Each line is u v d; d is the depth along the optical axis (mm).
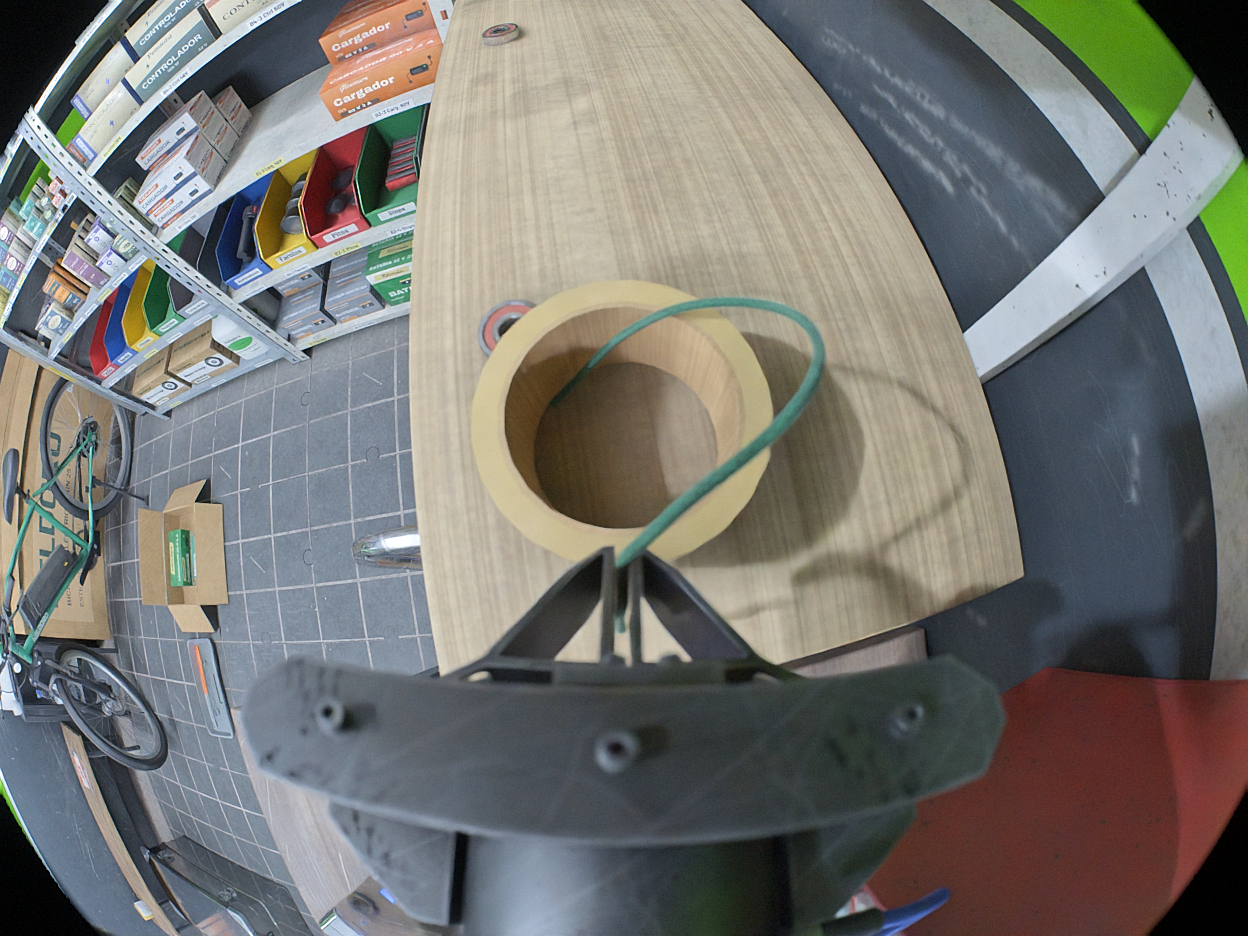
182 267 737
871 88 220
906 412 206
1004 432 211
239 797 1063
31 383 744
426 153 252
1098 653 135
